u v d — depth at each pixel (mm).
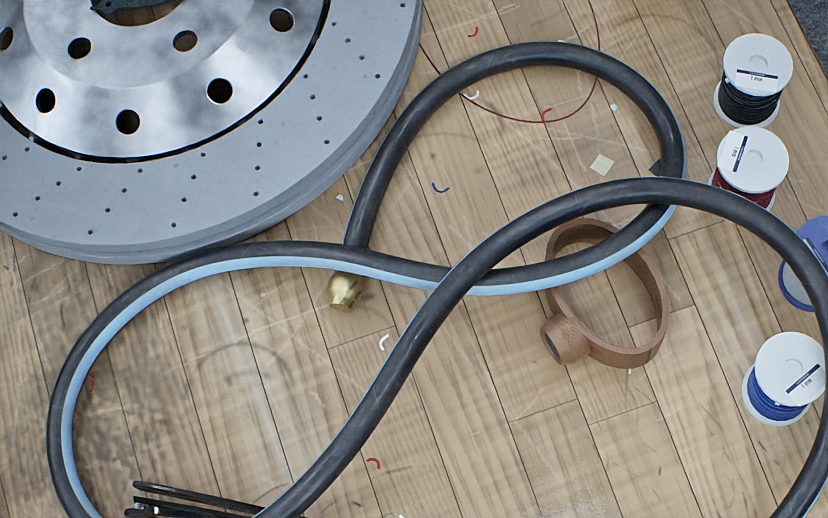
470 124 788
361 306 762
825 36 1763
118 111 752
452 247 768
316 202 780
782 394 684
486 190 776
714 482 725
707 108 783
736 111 763
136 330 766
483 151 783
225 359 758
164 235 740
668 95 786
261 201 742
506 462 734
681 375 741
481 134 786
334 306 750
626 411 738
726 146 721
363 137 772
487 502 729
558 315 727
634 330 749
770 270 754
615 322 751
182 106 753
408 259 729
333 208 779
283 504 682
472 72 780
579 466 731
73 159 757
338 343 757
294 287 767
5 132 765
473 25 806
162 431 750
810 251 687
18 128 806
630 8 803
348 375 752
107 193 750
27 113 768
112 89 749
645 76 790
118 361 762
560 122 785
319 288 766
